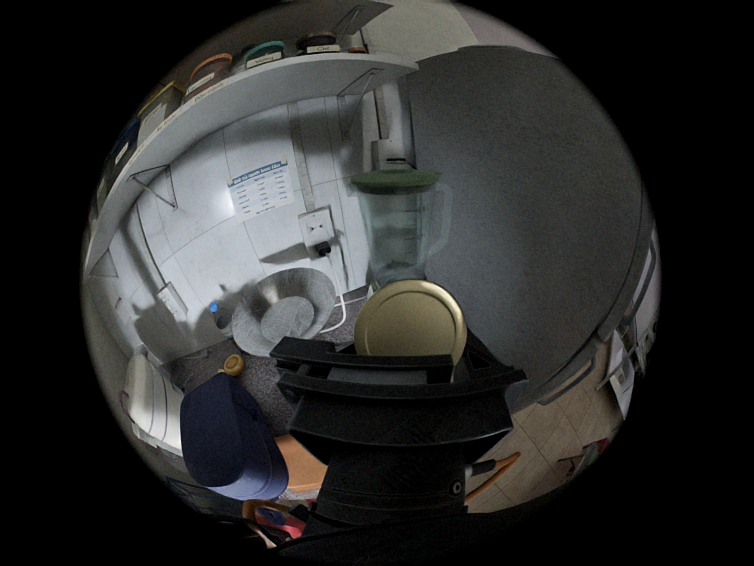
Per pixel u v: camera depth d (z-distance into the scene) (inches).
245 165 11.86
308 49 3.52
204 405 7.61
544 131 4.12
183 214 10.39
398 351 4.27
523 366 12.30
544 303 9.56
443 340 4.16
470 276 17.17
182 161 7.28
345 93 10.59
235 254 15.92
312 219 16.75
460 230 16.25
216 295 16.74
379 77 7.43
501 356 15.29
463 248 16.79
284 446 9.75
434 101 10.35
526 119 4.75
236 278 17.24
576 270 6.20
